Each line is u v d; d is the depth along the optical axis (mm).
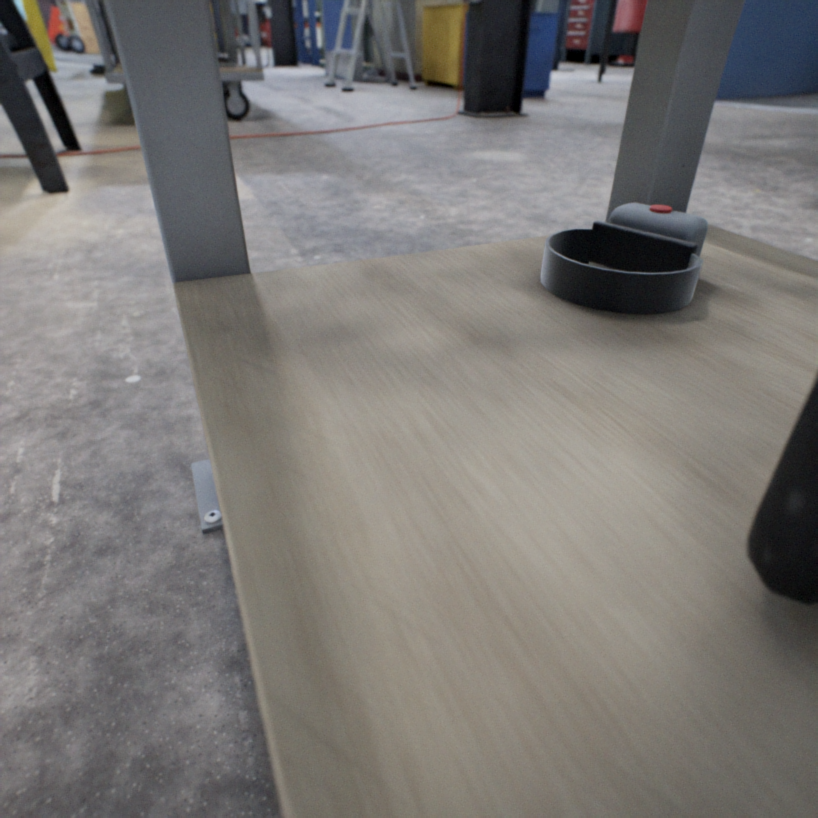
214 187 349
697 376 273
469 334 309
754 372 277
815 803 123
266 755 317
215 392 255
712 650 151
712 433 234
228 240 368
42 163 1346
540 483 206
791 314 336
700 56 440
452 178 1588
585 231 392
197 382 262
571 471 212
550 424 237
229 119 2558
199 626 385
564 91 4086
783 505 135
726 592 167
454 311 334
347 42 4459
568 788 123
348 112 2837
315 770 125
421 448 222
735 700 140
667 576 171
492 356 288
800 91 3891
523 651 150
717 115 2975
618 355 290
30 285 887
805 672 146
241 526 186
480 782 124
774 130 2503
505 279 379
